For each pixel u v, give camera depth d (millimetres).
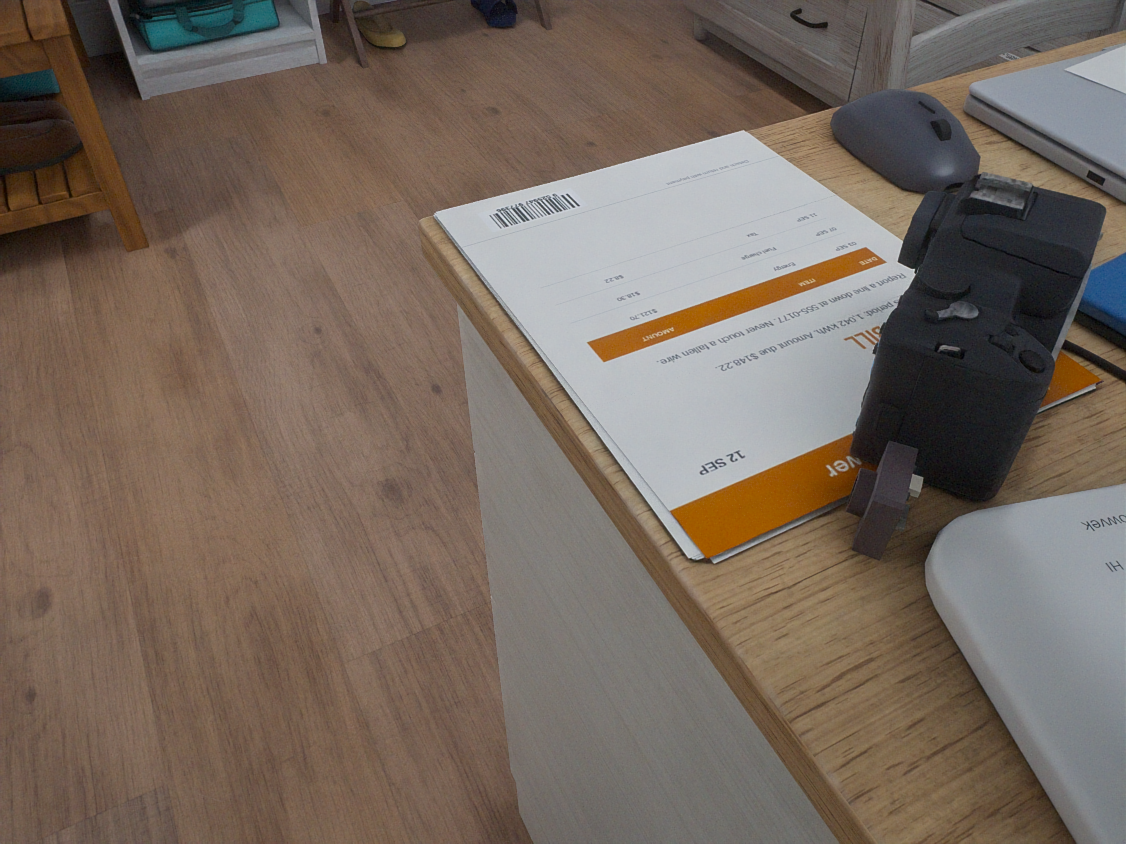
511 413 517
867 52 885
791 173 555
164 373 1578
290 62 2483
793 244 499
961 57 960
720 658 334
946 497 371
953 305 339
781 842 365
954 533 334
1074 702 286
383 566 1275
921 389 342
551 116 2267
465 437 1457
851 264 485
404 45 2578
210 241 1876
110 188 1755
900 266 483
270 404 1518
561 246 500
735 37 2416
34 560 1289
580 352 434
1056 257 340
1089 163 543
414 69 2479
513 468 553
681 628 387
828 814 295
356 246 1857
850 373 421
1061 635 303
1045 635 303
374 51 2570
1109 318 435
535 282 476
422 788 1047
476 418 597
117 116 2293
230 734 1097
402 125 2241
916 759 291
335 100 2346
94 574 1270
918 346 334
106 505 1362
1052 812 279
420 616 1215
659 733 463
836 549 352
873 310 456
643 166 563
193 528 1328
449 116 2273
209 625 1208
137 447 1449
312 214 1947
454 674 1152
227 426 1481
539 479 510
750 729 356
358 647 1181
